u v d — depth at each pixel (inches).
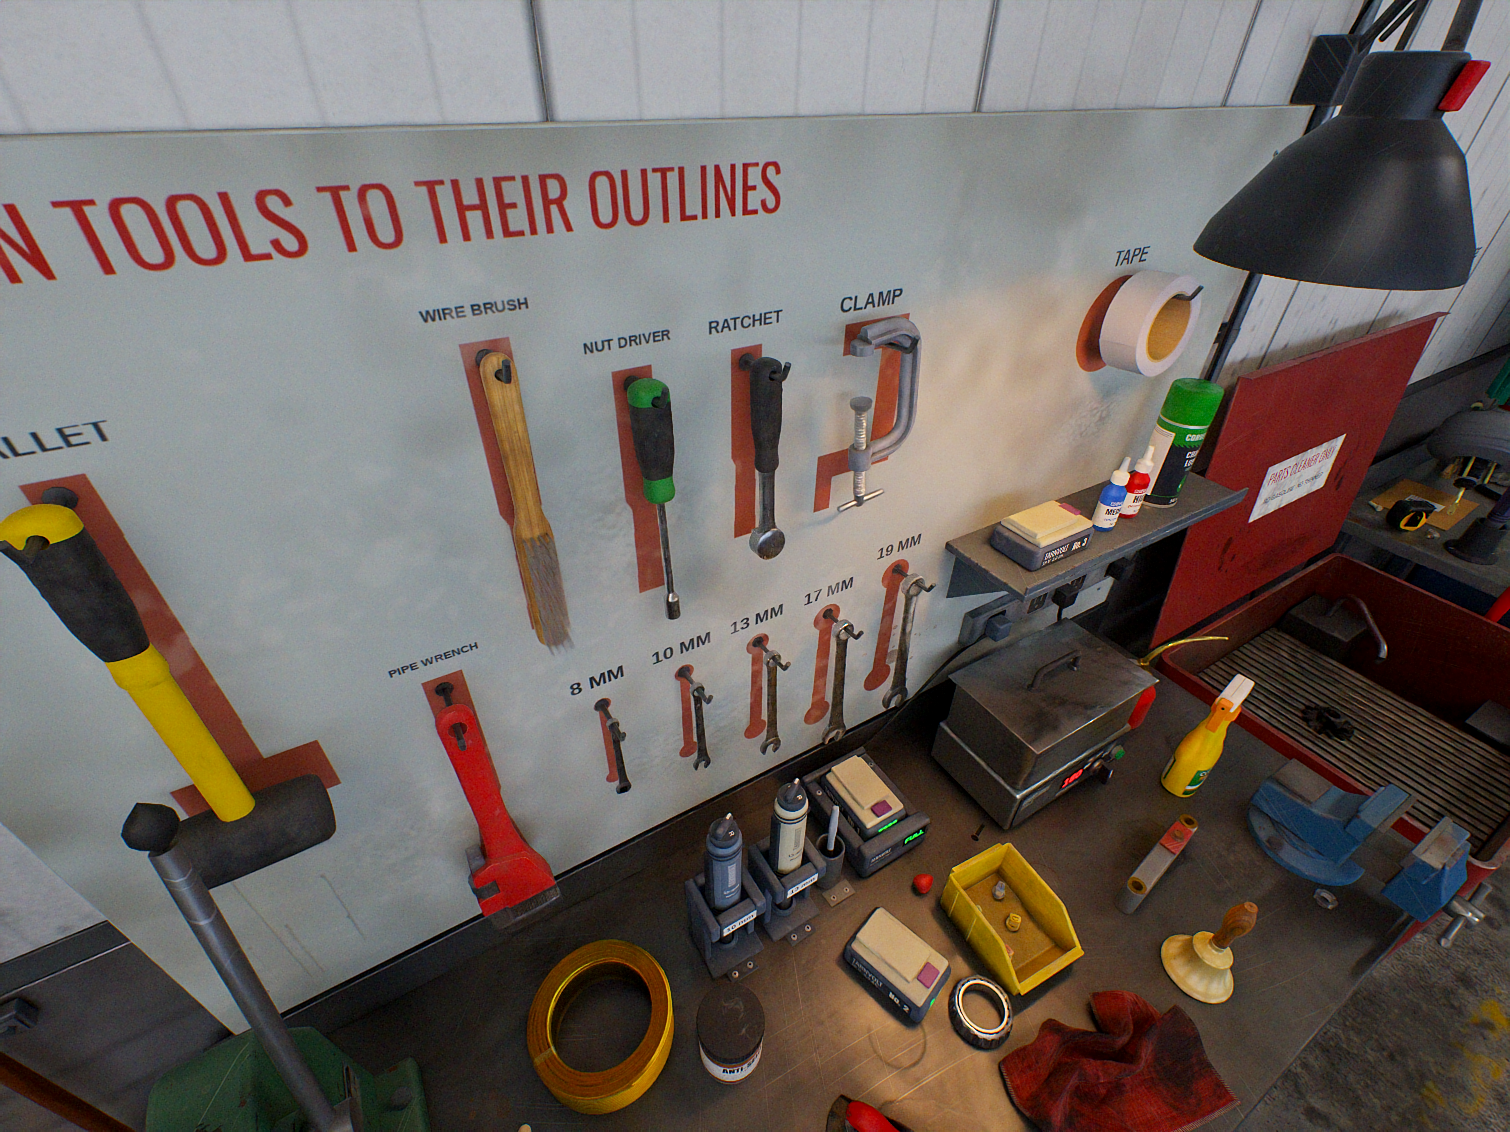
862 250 24.16
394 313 17.69
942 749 43.00
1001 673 40.32
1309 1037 32.19
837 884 37.81
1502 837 43.74
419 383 18.88
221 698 20.58
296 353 17.04
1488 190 52.60
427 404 19.27
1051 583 33.50
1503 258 62.11
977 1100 30.06
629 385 22.10
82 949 23.90
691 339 22.50
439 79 16.75
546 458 22.02
